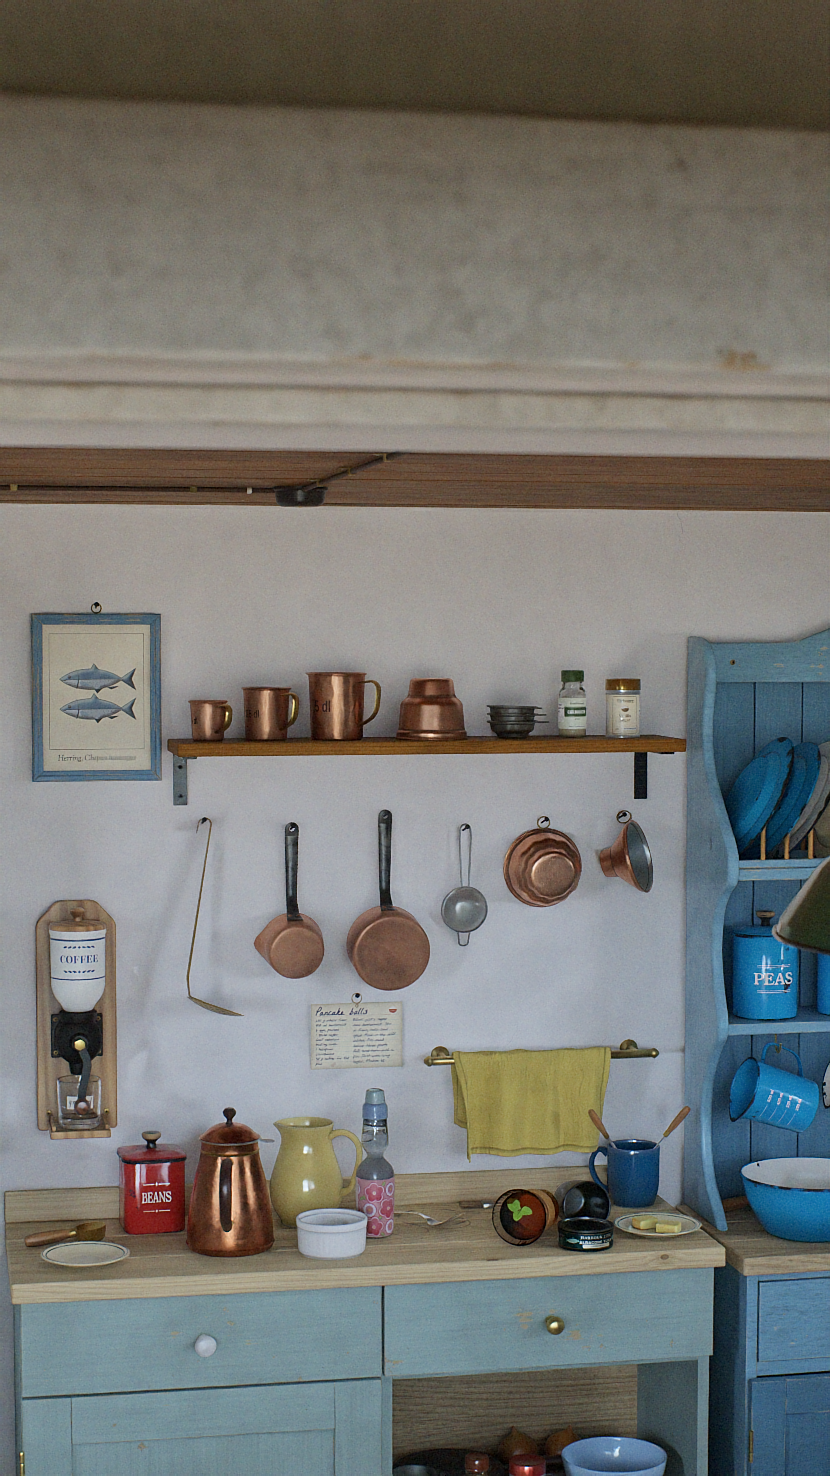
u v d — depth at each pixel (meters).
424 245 0.620
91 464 2.778
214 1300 3.418
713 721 3.857
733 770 3.867
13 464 2.776
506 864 3.816
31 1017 3.694
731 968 3.883
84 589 3.678
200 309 0.609
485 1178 3.830
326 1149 3.668
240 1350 3.429
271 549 3.733
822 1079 3.923
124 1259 3.479
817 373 0.644
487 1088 3.790
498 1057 3.780
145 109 0.604
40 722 3.659
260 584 3.733
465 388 0.681
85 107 0.601
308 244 0.614
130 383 0.662
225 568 3.721
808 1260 3.580
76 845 3.695
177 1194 3.630
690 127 0.632
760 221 0.637
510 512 3.805
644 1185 3.779
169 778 3.717
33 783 3.678
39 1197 3.691
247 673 3.734
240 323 0.611
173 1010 3.736
